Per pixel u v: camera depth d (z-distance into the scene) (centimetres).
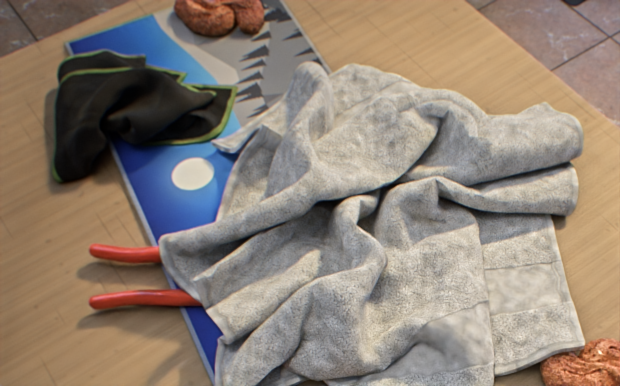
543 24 188.5
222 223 45.7
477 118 53.9
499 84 59.2
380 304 46.3
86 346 47.8
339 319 42.2
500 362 46.4
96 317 48.9
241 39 61.7
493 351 45.4
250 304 44.9
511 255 50.4
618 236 51.6
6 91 59.5
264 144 51.6
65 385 46.5
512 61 60.5
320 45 61.7
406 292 46.3
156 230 52.0
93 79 56.2
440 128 52.2
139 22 62.9
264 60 60.4
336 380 45.3
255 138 50.9
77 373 46.9
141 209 52.9
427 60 60.7
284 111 56.9
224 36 61.9
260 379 44.1
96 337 48.1
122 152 55.6
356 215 46.0
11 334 48.3
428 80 59.5
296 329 43.1
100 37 62.1
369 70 58.2
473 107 53.9
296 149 46.9
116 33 62.3
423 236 49.9
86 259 51.2
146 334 48.2
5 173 55.2
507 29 187.8
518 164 49.8
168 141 56.0
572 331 46.1
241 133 55.9
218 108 57.6
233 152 53.1
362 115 51.4
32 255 51.4
